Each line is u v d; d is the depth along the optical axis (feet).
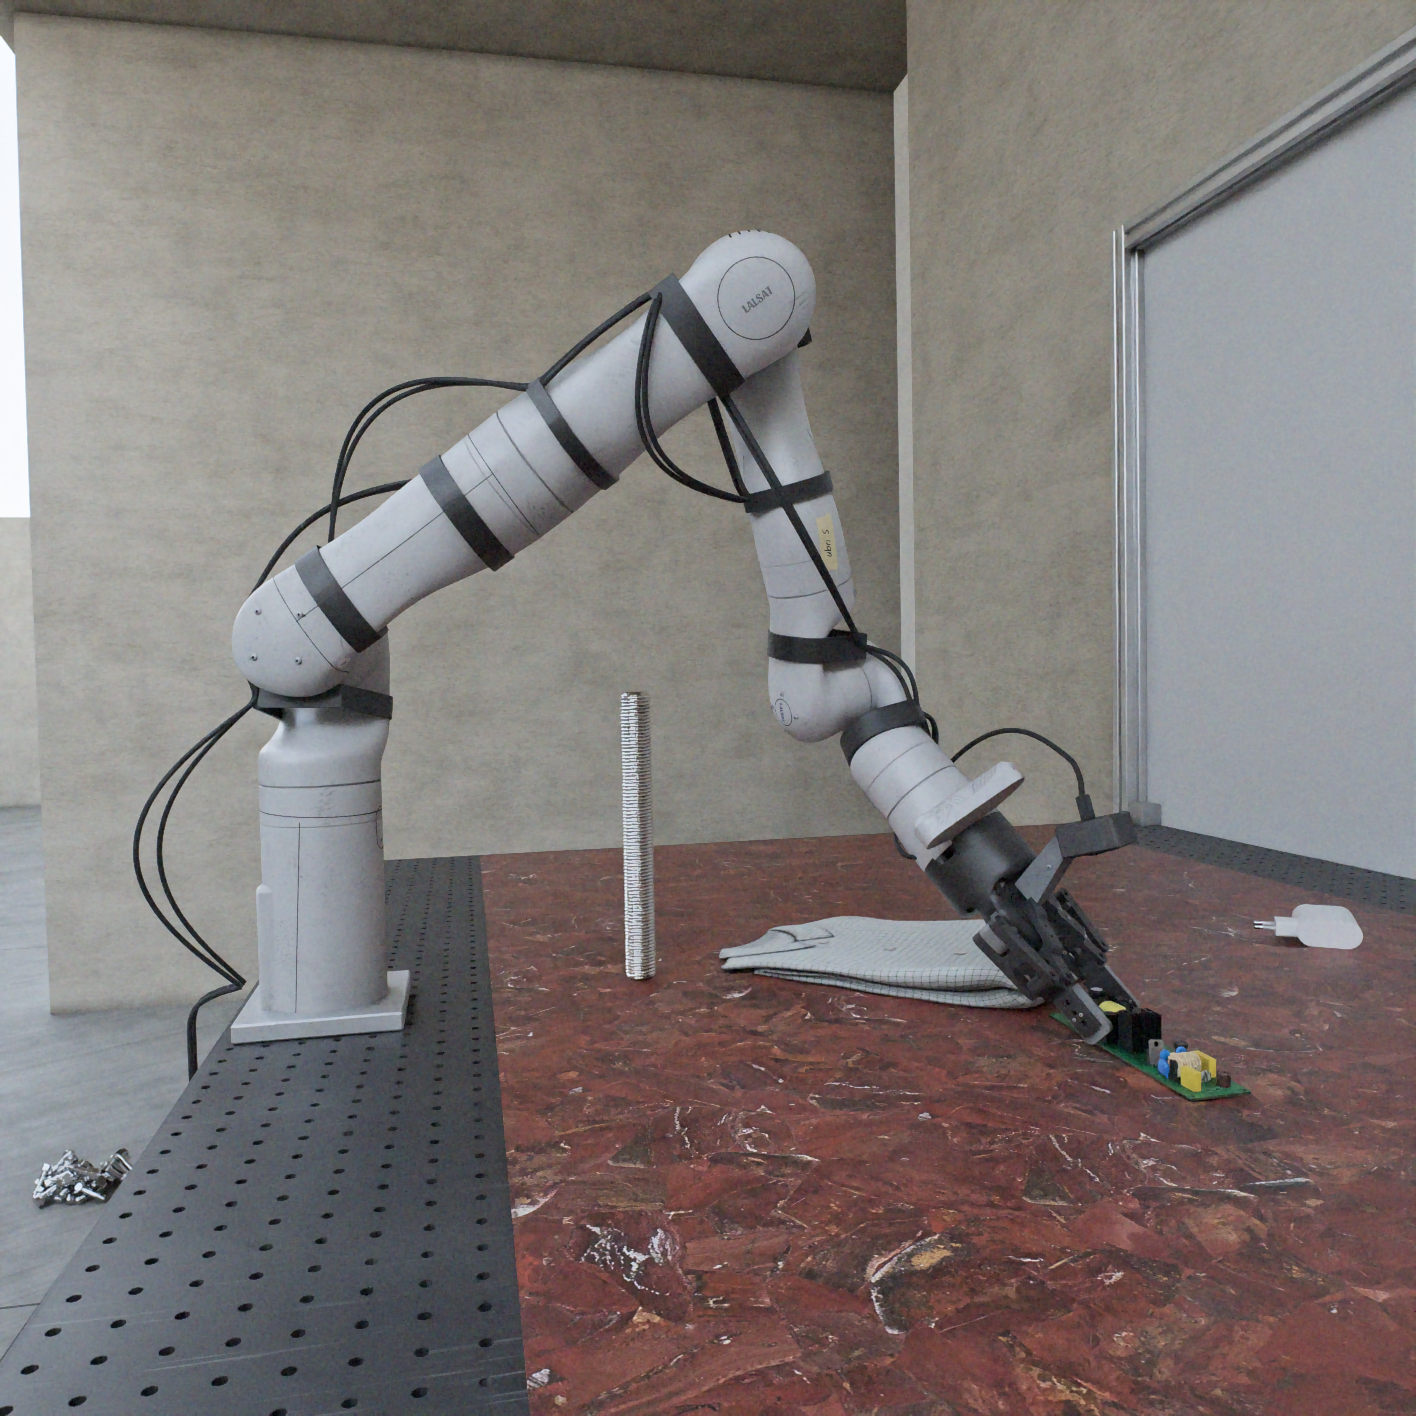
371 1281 1.579
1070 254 7.031
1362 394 4.485
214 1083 2.367
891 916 3.836
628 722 3.051
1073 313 7.017
